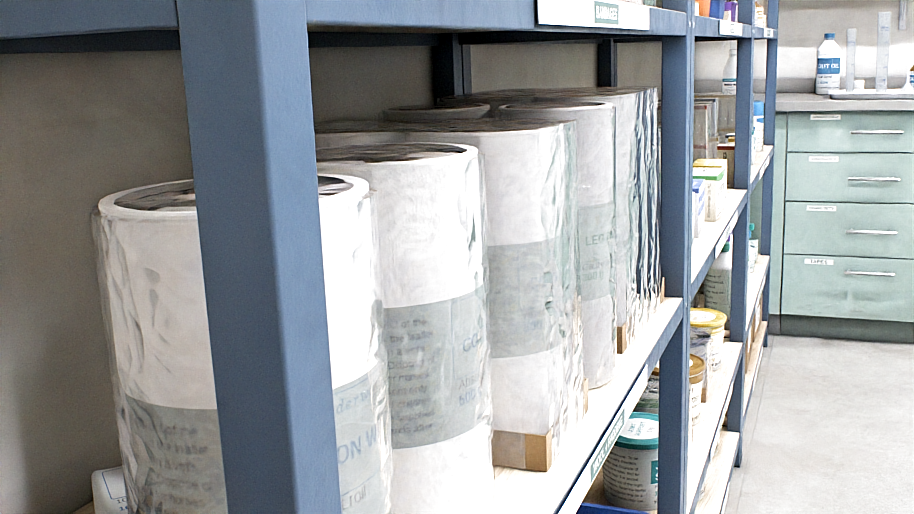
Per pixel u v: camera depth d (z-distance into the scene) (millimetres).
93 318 774
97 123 768
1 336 687
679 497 1398
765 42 3825
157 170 840
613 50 2366
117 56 785
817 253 3379
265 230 339
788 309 3462
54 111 724
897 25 3628
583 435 868
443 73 1391
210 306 357
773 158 3263
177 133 863
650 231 1226
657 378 1786
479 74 1589
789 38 3787
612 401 949
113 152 787
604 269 967
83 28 352
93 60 760
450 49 1378
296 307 355
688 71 1273
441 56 1386
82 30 352
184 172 875
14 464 703
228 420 366
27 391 712
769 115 3235
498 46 1671
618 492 1541
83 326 764
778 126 3334
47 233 723
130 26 344
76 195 750
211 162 342
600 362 986
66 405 750
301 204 355
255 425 361
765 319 3394
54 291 733
